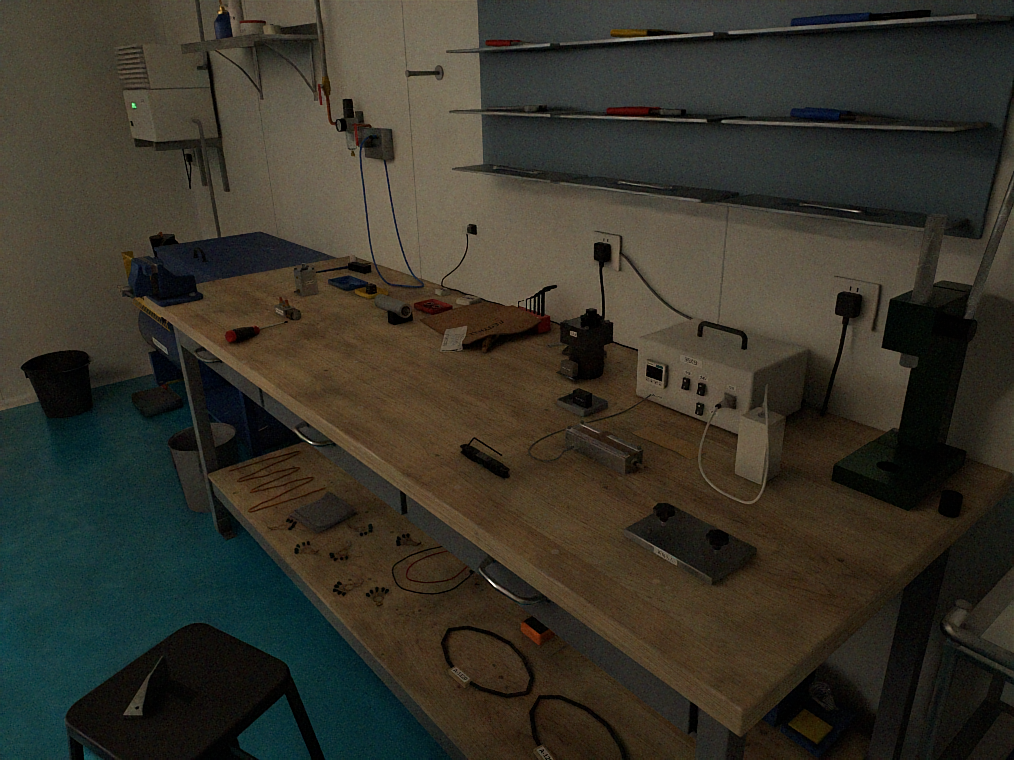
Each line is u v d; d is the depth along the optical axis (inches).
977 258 45.48
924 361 45.69
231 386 132.30
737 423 52.09
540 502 45.09
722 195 55.31
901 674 52.83
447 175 85.74
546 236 75.32
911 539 40.66
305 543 84.88
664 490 46.02
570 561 39.58
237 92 126.28
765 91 52.74
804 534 41.34
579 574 38.54
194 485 107.40
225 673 50.32
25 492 116.27
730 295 60.06
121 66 134.11
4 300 142.64
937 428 46.25
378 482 57.35
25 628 87.08
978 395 47.49
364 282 93.09
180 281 88.40
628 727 59.99
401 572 79.48
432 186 88.67
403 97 88.51
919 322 41.10
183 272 89.95
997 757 44.77
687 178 59.76
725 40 54.09
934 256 40.28
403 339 73.68
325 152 107.38
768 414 45.90
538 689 63.93
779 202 51.83
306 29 101.83
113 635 85.61
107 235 150.79
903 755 58.75
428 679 65.29
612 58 62.44
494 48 66.53
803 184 52.36
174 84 129.02
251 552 100.00
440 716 61.49
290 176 118.67
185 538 103.46
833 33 48.13
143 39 145.22
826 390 55.66
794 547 40.24
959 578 51.55
